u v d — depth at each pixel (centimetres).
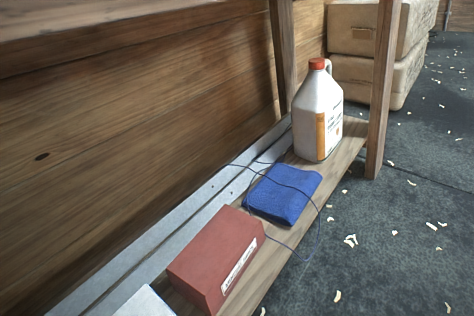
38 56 47.2
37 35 12.5
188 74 74.2
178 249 53.9
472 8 247.1
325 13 134.7
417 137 112.7
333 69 139.5
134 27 59.6
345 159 76.0
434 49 216.1
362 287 62.5
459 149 103.8
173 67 69.8
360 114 133.0
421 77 168.1
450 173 92.8
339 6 125.7
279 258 51.5
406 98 144.5
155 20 63.2
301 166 74.7
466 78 161.9
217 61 81.9
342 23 128.4
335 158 76.7
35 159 49.9
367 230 75.6
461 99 139.2
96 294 47.5
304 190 62.3
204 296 40.8
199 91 78.6
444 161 98.4
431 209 80.3
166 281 49.2
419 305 58.4
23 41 45.2
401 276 64.0
